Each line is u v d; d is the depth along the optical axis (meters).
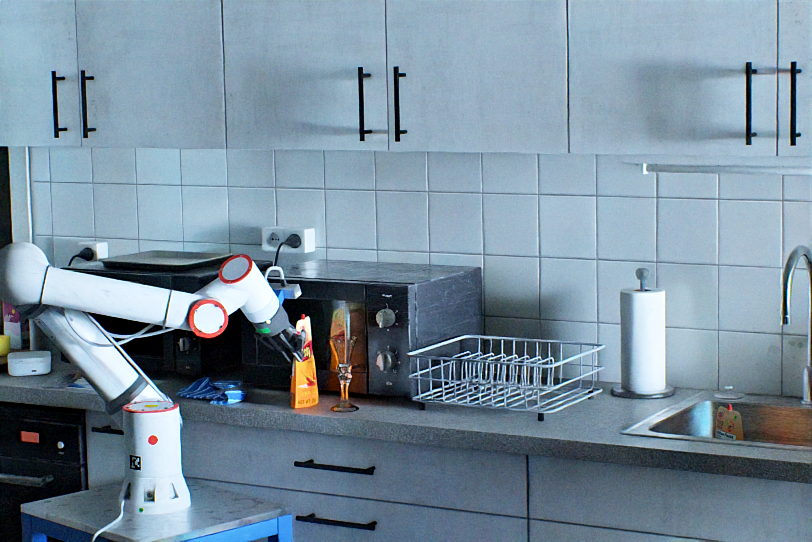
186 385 4.477
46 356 4.664
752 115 3.812
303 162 4.756
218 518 3.792
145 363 4.589
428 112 4.186
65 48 4.681
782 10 3.754
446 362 4.326
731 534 3.677
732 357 4.242
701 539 3.717
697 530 3.712
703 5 3.836
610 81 3.958
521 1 4.039
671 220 4.276
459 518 3.982
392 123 4.236
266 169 4.815
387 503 4.069
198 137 4.510
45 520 3.881
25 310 3.915
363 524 4.059
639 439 3.776
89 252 5.068
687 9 3.854
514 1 4.048
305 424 4.103
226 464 4.274
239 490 4.264
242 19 4.405
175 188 4.968
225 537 3.763
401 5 4.188
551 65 4.022
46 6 4.695
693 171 3.969
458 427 3.930
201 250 4.950
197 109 4.501
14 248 3.864
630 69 3.933
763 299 4.189
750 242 4.188
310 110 4.341
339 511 4.134
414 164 4.595
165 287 4.530
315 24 4.306
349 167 4.689
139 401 3.964
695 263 4.260
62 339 3.937
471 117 4.134
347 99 4.288
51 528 3.867
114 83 4.617
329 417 4.069
